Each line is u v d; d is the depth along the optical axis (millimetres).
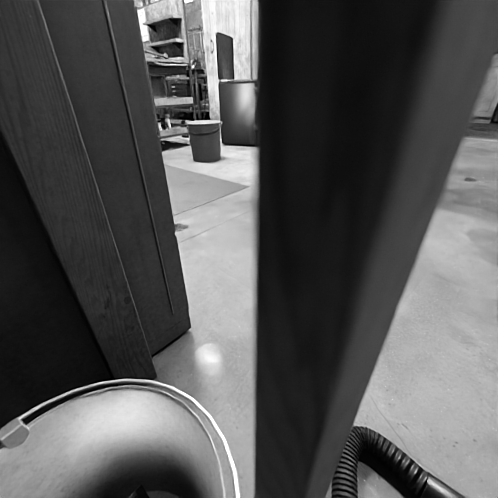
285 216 76
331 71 53
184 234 1351
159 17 2936
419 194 80
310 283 80
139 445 432
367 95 51
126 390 381
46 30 322
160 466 453
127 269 583
